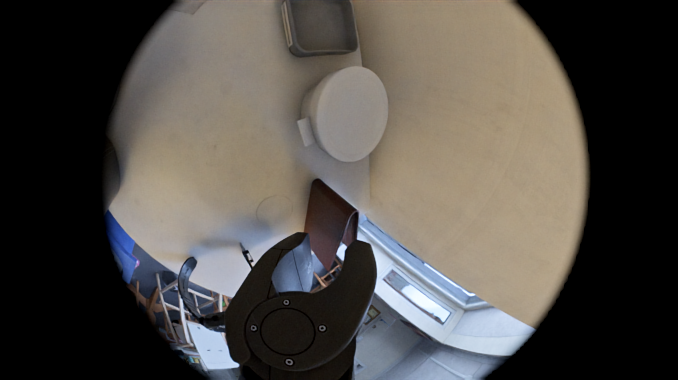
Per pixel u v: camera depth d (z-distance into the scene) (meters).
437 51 0.090
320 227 0.176
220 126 0.088
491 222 0.122
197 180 0.087
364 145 0.149
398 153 0.217
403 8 0.075
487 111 0.085
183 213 0.081
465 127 0.115
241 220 0.136
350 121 0.122
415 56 0.112
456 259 0.201
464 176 0.141
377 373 0.759
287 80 0.110
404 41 0.108
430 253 0.264
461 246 0.182
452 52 0.079
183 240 0.083
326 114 0.103
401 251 1.714
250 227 0.148
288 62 0.100
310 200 0.191
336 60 0.128
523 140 0.061
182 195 0.078
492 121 0.085
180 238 0.080
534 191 0.059
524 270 0.064
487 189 0.118
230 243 0.133
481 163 0.115
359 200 0.289
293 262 0.097
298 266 0.104
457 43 0.068
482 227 0.137
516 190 0.082
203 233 0.103
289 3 0.051
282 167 0.149
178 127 0.059
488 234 0.130
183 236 0.083
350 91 0.107
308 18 0.080
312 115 0.102
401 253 1.681
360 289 0.063
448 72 0.097
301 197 0.185
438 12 0.055
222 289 0.138
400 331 1.464
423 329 0.891
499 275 0.112
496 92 0.067
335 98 0.102
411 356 0.864
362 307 0.051
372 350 1.235
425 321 0.974
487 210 0.125
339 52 0.109
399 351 1.105
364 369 0.878
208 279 0.115
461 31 0.055
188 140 0.070
